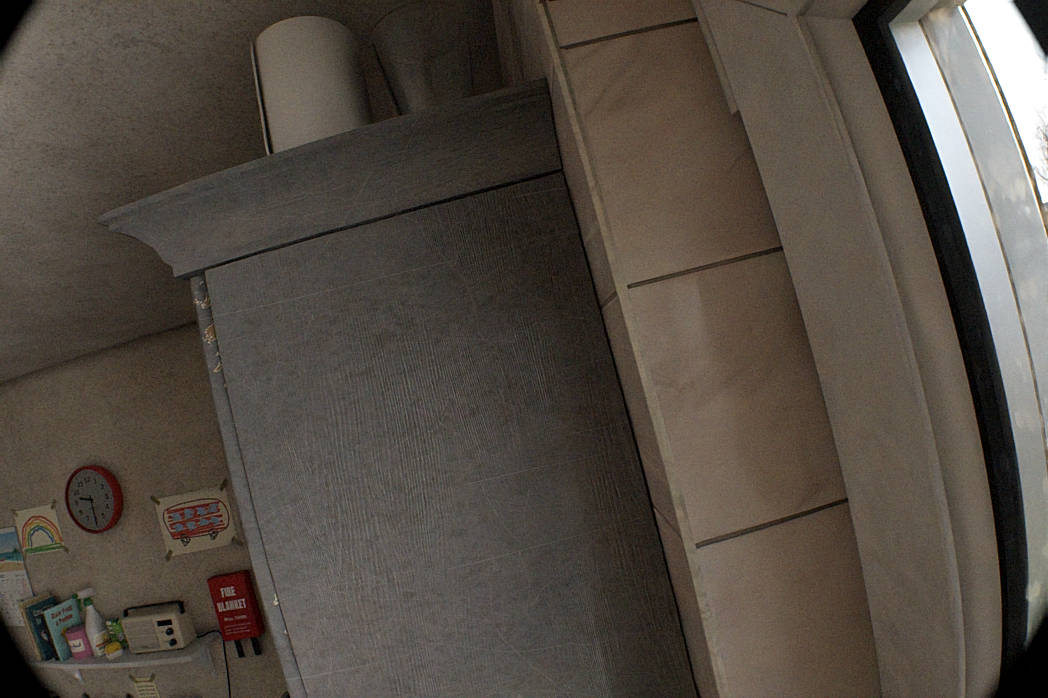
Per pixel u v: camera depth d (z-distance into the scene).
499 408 0.383
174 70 0.563
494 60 0.735
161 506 1.706
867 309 0.196
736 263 0.294
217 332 0.394
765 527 0.286
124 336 1.657
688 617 0.335
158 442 1.722
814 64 0.188
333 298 0.393
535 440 0.381
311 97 0.441
